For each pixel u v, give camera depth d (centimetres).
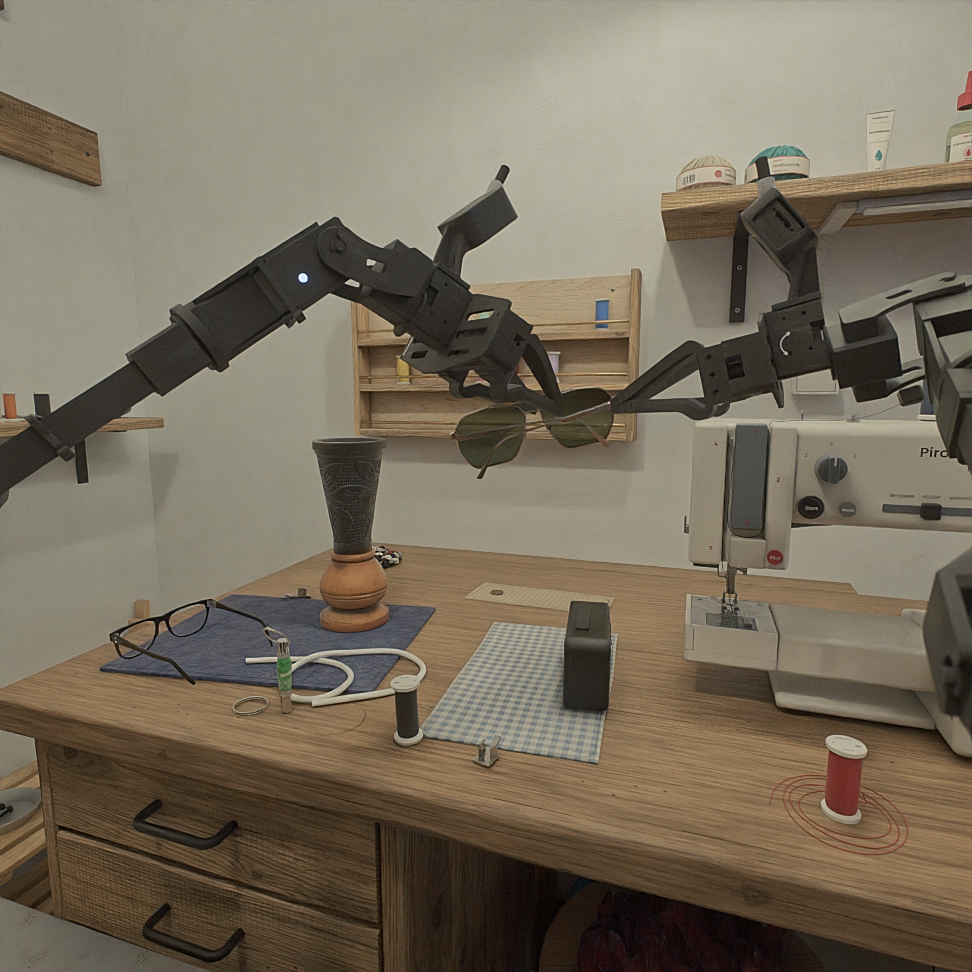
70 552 134.2
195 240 139.6
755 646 61.3
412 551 126.0
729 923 66.5
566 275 113.7
